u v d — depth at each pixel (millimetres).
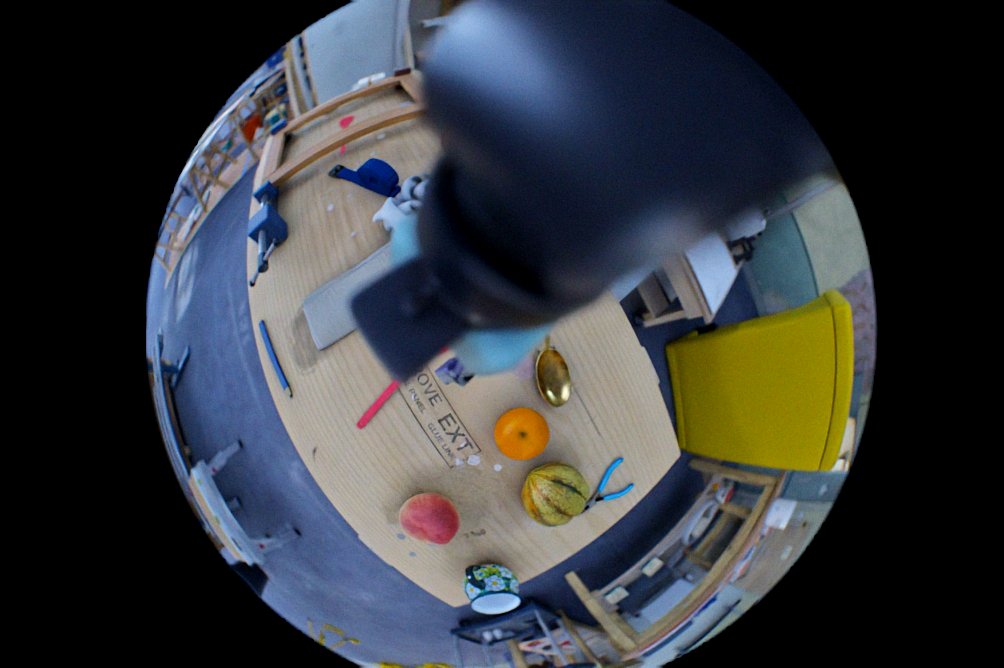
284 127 215
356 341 283
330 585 508
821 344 291
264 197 198
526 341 63
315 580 469
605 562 1016
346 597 508
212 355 589
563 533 303
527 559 280
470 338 60
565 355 351
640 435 364
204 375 524
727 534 1052
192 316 490
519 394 326
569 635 483
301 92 408
